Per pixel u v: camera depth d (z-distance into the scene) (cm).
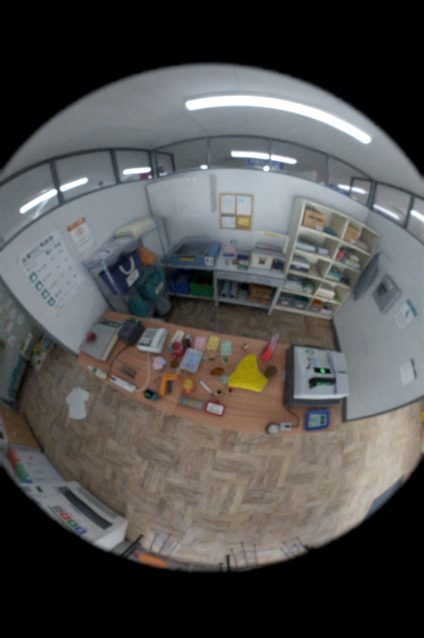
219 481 91.0
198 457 112.5
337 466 67.1
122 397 157.0
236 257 197.5
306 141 48.5
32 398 118.5
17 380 117.1
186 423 139.5
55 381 157.2
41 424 92.5
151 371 93.4
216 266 186.1
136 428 132.1
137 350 104.1
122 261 136.2
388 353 70.9
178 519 48.4
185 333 112.1
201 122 47.2
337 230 114.1
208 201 137.4
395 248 54.4
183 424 138.7
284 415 69.4
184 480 92.1
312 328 208.2
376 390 73.8
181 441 125.3
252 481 86.9
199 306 251.3
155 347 96.9
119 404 150.3
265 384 82.5
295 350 82.6
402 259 47.5
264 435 123.7
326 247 148.0
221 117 38.4
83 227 79.7
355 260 124.8
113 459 98.5
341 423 107.4
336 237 114.8
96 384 165.4
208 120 43.9
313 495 48.9
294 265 171.1
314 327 209.0
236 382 82.4
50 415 112.6
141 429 131.9
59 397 139.8
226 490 81.9
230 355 98.7
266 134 61.6
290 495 61.1
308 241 147.9
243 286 246.4
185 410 76.8
